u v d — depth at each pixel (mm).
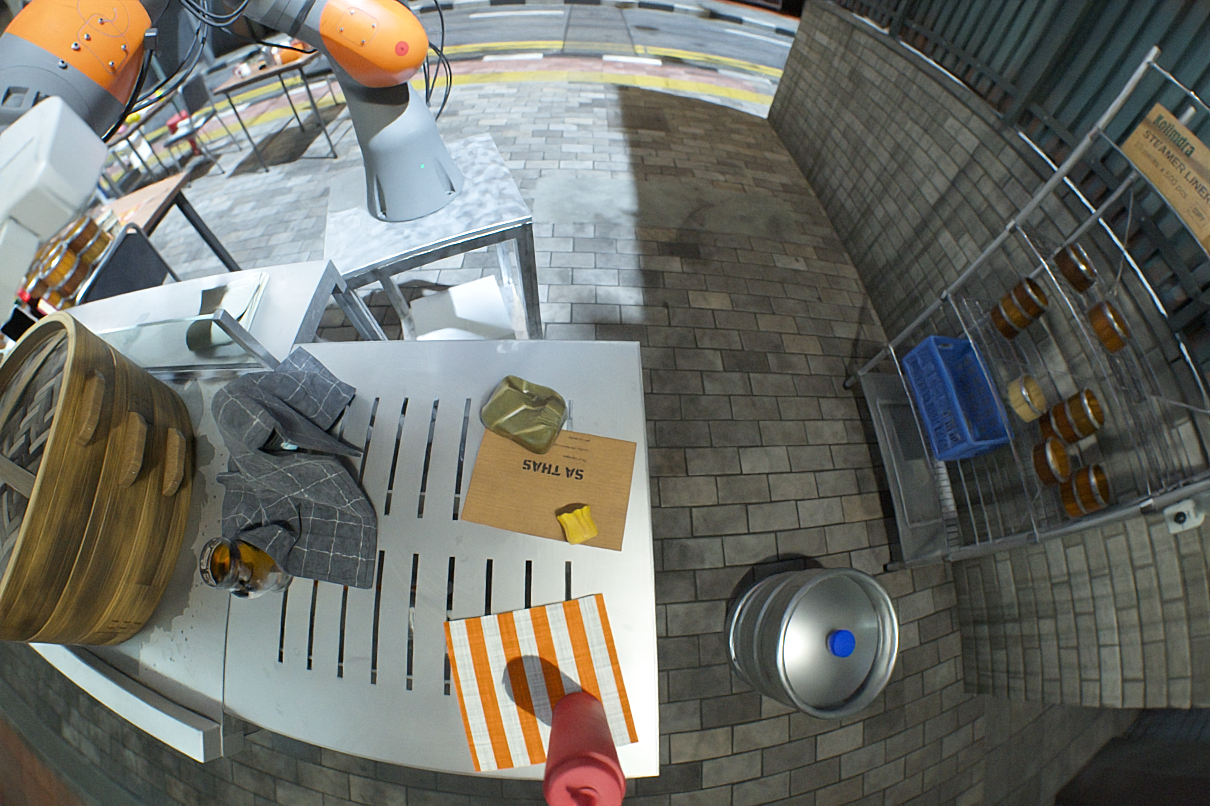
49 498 166
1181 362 354
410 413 457
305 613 340
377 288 1618
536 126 2322
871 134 1560
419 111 624
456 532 399
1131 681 343
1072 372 724
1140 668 331
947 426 1055
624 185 2026
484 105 2480
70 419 203
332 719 292
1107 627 480
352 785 778
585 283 1674
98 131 115
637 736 312
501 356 499
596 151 2190
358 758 825
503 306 1281
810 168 2187
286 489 340
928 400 1120
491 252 1738
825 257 1897
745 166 2250
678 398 1451
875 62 1368
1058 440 660
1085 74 461
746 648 923
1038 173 733
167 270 911
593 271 1709
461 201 790
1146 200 412
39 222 68
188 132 1731
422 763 285
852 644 764
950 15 892
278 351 485
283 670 307
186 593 321
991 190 948
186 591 322
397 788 799
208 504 377
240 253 1724
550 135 2266
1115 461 563
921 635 1068
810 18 1770
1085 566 611
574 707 282
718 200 2029
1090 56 408
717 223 1928
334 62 437
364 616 349
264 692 291
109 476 247
